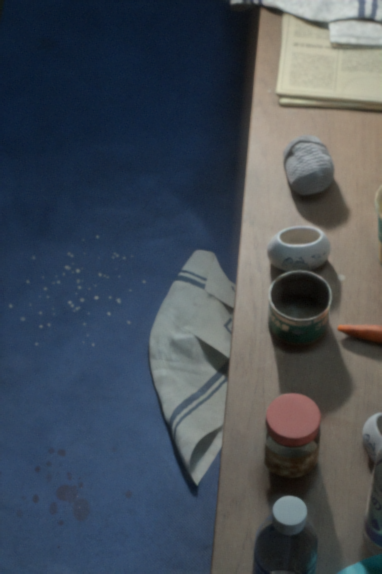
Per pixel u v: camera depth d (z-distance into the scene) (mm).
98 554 2511
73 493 2568
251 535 1892
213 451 2616
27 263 2813
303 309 2068
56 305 2765
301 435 1865
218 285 2742
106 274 2805
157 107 3022
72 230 2856
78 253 2828
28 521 2538
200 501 2567
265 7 2368
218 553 1878
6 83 3046
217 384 2684
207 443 2624
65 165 2938
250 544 1885
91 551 2513
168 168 2942
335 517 1908
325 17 2304
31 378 2684
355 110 2262
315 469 1943
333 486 1931
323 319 2021
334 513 1911
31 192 2902
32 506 2552
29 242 2839
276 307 2069
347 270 2108
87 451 2611
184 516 2552
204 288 2789
